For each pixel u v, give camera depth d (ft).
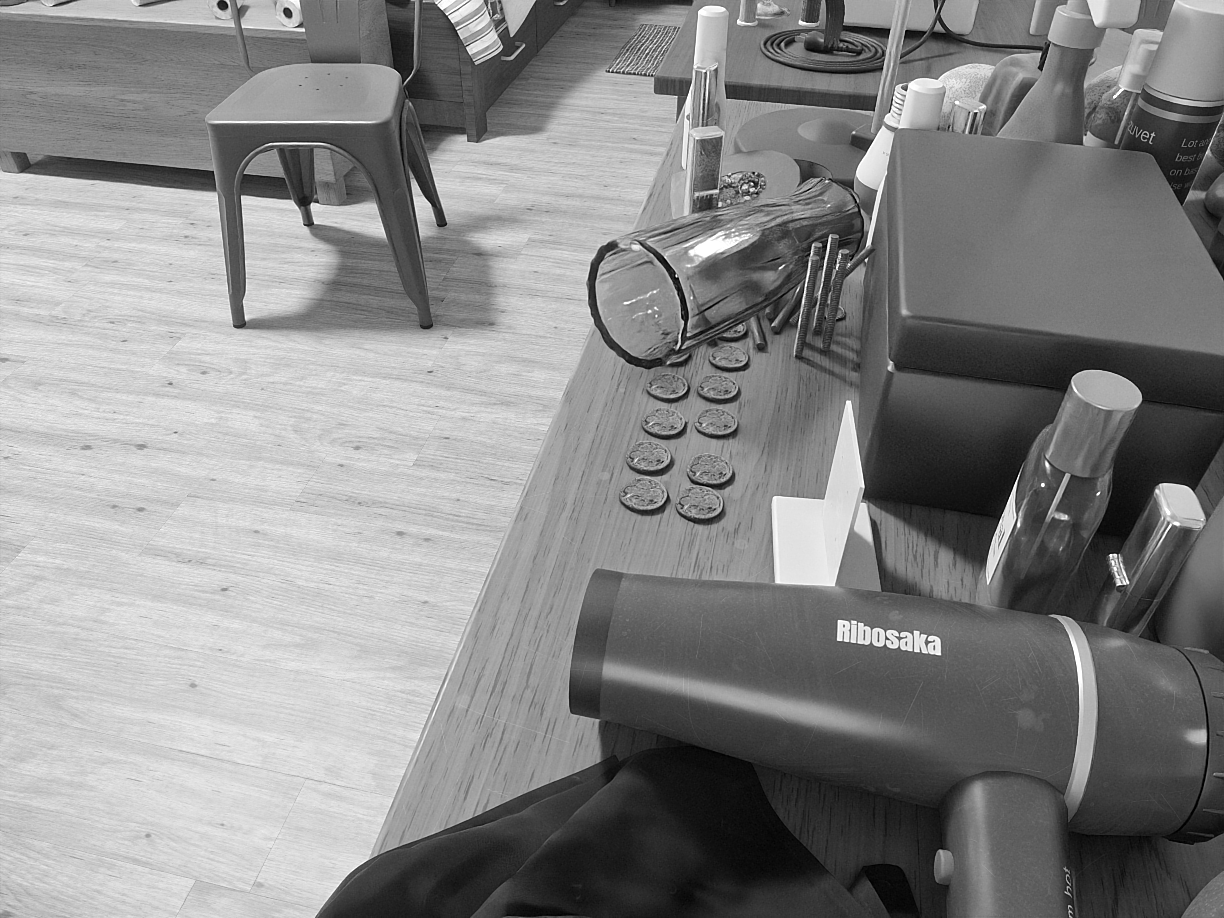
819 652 1.066
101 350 6.317
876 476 1.576
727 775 1.171
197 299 6.839
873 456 1.552
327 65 6.539
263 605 4.604
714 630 1.102
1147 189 1.725
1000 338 1.358
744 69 3.471
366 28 7.994
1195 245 1.554
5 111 8.107
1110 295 1.422
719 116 2.528
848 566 1.455
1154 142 1.898
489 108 9.889
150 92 7.686
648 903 1.035
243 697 4.189
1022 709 1.015
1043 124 1.974
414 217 6.241
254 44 7.221
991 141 1.894
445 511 5.134
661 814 1.097
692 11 4.071
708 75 2.341
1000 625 1.082
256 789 3.843
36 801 3.785
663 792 1.113
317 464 5.427
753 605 1.121
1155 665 1.042
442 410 5.834
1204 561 1.269
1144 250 1.537
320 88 6.190
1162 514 1.107
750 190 2.291
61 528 5.001
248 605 4.603
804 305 1.859
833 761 1.066
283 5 6.962
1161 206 1.669
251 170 7.972
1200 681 1.035
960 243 1.547
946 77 2.736
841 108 3.338
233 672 4.293
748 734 1.086
